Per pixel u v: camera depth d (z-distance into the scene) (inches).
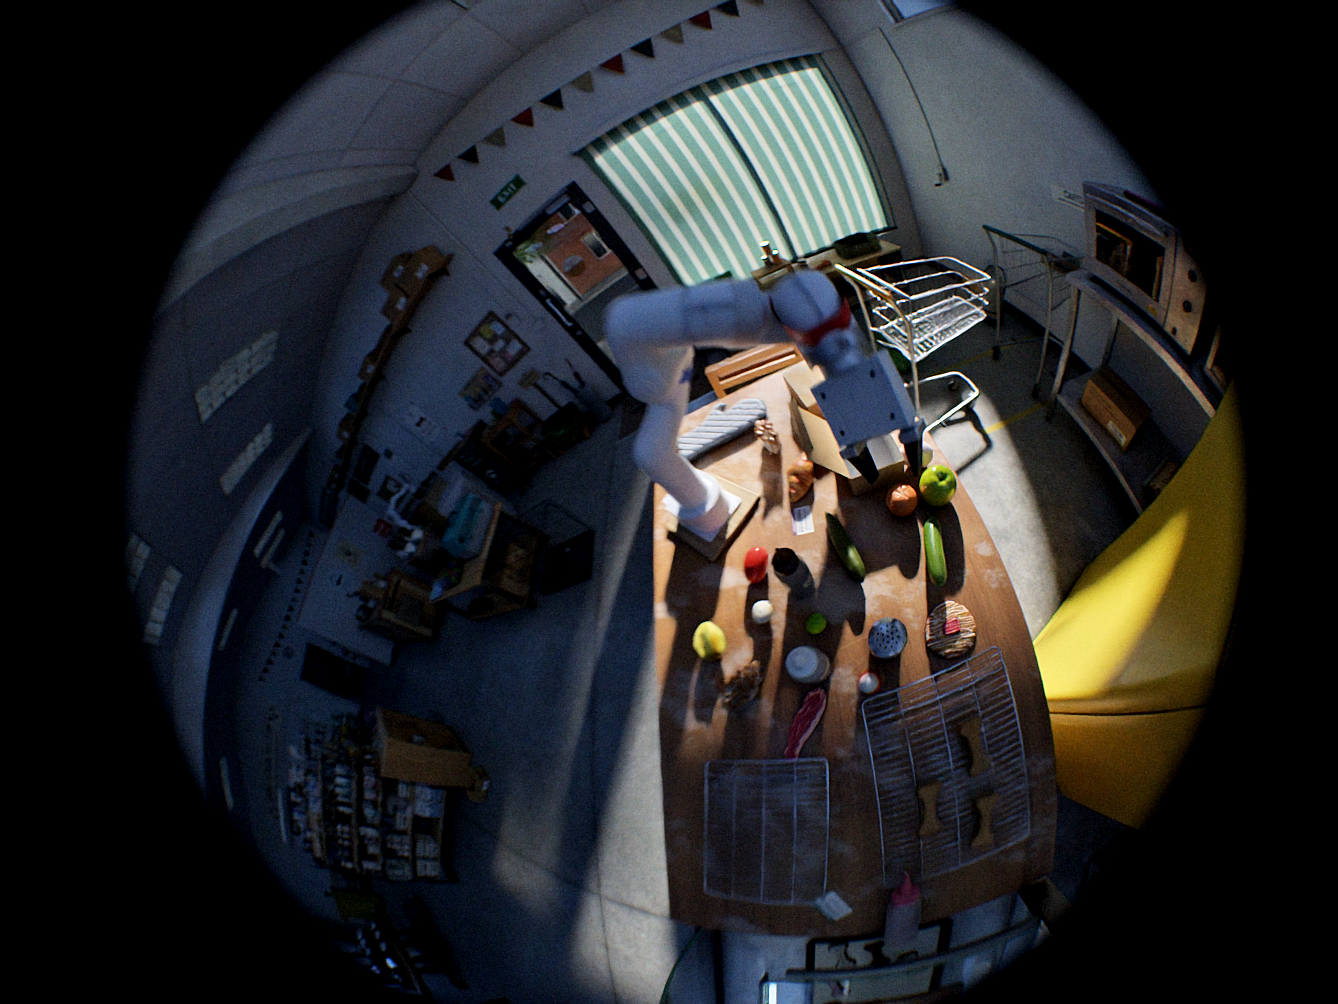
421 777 56.82
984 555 16.21
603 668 70.97
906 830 9.61
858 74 27.18
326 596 129.39
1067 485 32.36
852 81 30.54
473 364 115.13
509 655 92.04
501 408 124.55
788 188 69.54
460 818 61.53
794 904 8.74
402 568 199.32
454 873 45.37
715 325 12.57
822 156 58.00
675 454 24.89
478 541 87.09
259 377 42.68
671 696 23.87
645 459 23.58
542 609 94.62
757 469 31.79
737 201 74.75
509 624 100.53
